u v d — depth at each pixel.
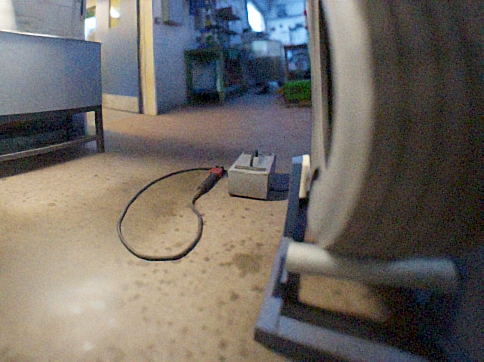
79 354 0.136
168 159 1.182
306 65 7.020
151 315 0.229
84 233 0.505
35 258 0.352
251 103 2.851
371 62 0.140
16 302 0.206
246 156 0.853
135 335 0.183
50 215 0.572
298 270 0.207
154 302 0.263
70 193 0.753
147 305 0.255
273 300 0.206
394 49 0.126
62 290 0.269
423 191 0.087
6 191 0.662
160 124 2.075
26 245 0.392
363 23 0.152
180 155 1.237
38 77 1.027
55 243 0.432
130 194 0.786
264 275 0.302
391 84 0.123
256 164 0.755
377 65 0.135
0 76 0.858
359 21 0.157
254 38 4.940
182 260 0.401
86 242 0.462
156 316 0.227
